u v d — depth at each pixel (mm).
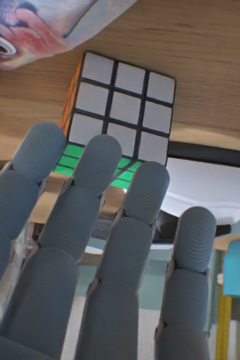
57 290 112
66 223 133
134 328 112
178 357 102
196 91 248
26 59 178
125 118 218
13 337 93
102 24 146
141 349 5128
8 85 274
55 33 152
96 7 135
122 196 505
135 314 117
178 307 116
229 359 3657
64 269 121
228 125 284
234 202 313
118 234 134
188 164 319
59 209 137
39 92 277
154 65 228
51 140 136
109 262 129
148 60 224
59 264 121
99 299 117
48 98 284
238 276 623
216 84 237
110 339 102
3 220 122
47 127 137
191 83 240
